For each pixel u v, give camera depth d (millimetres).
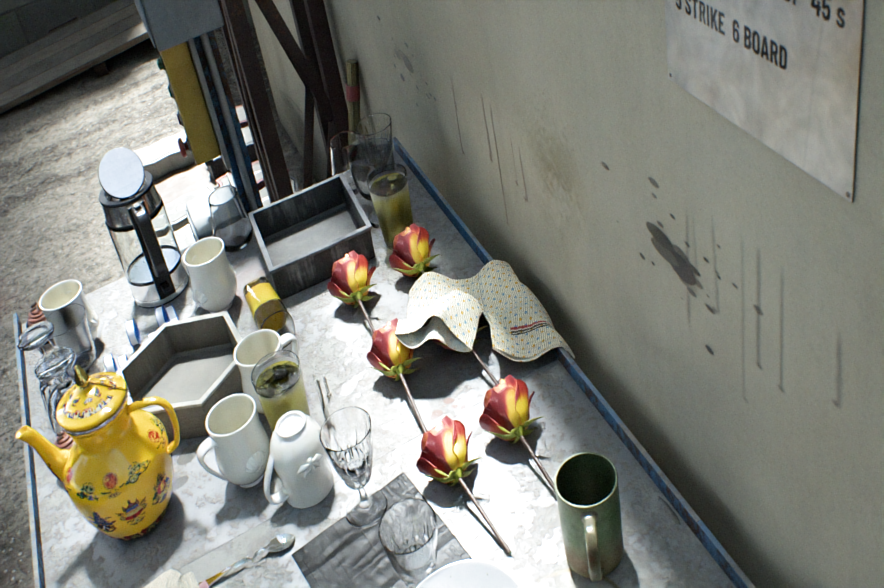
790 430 1167
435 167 2253
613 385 1647
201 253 1987
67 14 5733
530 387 1655
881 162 881
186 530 1587
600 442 1536
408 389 1668
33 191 4462
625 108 1296
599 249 1521
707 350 1296
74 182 4445
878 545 1076
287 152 4240
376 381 1747
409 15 2070
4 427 3289
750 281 1144
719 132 1106
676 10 1106
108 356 1889
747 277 1147
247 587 1478
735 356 1232
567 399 1617
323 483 1563
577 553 1340
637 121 1276
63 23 5666
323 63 2783
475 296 1853
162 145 3824
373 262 2009
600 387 1707
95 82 5208
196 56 2235
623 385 1606
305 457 1519
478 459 1563
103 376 1529
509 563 1409
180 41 2128
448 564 1429
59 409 1506
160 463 1546
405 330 1680
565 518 1320
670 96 1180
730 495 1369
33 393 1932
